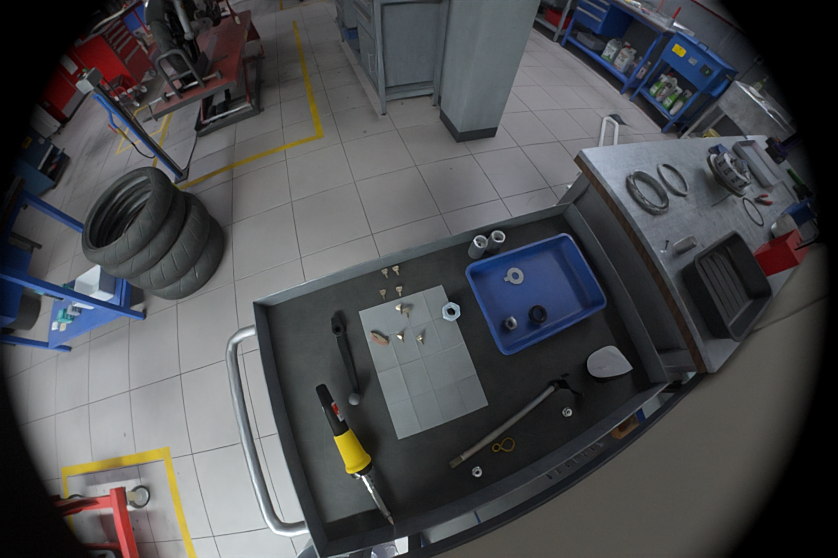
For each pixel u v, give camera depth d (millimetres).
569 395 408
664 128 2053
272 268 1356
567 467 588
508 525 293
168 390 1082
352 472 326
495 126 1696
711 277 408
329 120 1828
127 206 1039
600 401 403
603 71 2536
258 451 1018
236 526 873
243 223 1462
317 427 382
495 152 1732
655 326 505
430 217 1501
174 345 1172
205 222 1162
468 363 428
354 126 1798
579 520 241
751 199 537
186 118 1927
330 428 383
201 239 1130
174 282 1127
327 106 1904
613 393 408
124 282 1123
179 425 1024
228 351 385
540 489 605
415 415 395
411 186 1581
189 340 1189
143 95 2219
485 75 1271
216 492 924
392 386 411
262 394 1118
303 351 426
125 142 1851
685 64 1536
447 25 1315
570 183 1662
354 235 1442
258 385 1132
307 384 407
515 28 1020
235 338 395
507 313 460
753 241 466
